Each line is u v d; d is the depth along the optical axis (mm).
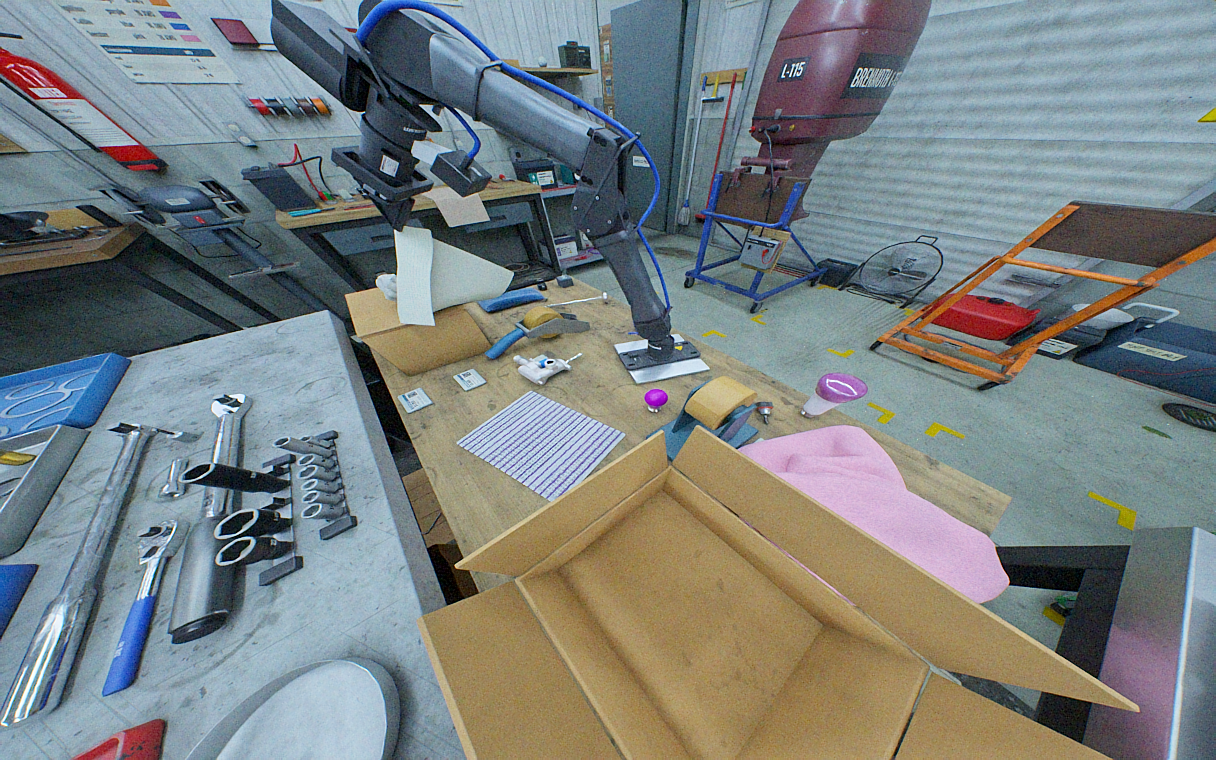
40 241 1205
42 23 1076
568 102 2105
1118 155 1380
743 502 265
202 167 1475
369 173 363
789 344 1890
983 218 1794
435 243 515
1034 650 148
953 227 1908
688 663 301
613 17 2570
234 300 1894
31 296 1474
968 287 1433
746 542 314
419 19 274
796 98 1278
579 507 246
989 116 1569
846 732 207
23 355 1593
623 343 712
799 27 1158
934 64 1593
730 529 324
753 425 529
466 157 356
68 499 362
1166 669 235
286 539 318
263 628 264
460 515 423
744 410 358
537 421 546
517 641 197
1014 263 1223
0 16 1035
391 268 2246
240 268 1804
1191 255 989
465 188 376
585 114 2212
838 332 1976
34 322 1535
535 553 248
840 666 258
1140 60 1230
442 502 438
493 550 200
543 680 185
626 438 515
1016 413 1426
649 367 642
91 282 1542
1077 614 318
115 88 1228
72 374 545
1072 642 300
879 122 1861
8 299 1445
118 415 467
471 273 578
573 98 323
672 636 317
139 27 1165
